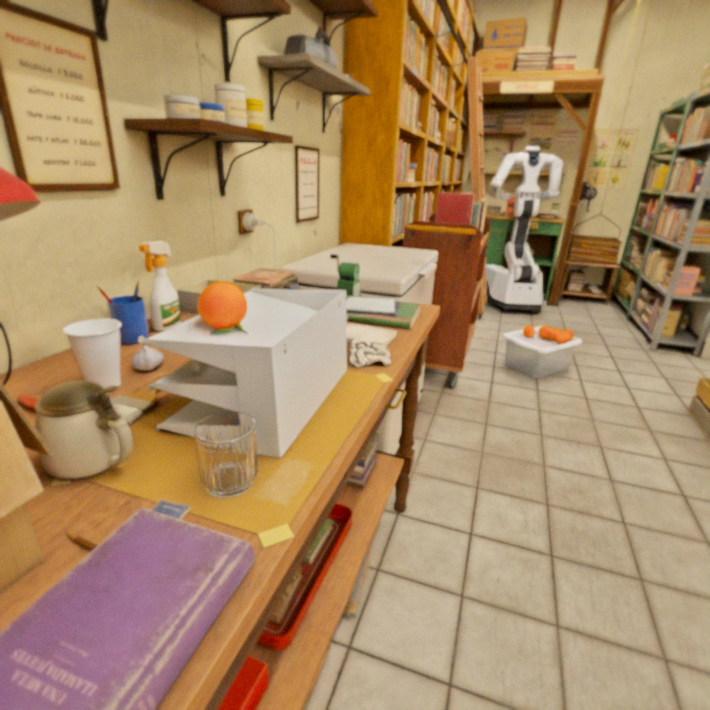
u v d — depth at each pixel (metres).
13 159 0.870
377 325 1.292
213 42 1.357
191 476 0.629
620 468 2.068
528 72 4.079
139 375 0.929
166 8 1.170
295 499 0.593
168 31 1.188
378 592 1.410
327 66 1.653
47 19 0.879
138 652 0.365
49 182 0.940
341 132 2.399
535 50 4.086
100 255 1.098
